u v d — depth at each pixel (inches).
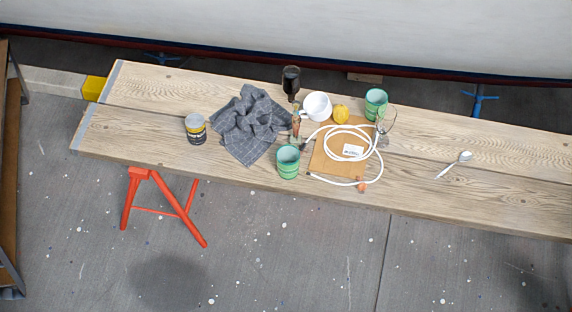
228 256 134.81
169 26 134.29
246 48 139.28
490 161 115.39
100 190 142.95
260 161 115.68
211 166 115.20
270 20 126.71
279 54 140.35
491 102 234.19
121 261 134.14
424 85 238.20
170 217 139.50
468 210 110.33
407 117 120.43
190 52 151.27
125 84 124.83
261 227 138.24
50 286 131.03
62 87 153.85
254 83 124.66
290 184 113.25
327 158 115.74
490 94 236.09
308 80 239.50
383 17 121.13
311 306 129.09
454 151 116.53
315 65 147.64
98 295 130.16
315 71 241.67
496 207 110.56
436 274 132.31
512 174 114.31
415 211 110.37
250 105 119.51
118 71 126.49
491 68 133.39
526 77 136.92
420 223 138.42
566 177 113.50
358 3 118.73
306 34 129.41
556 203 110.79
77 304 129.07
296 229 137.96
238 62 244.11
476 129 118.99
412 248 135.43
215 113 120.87
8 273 125.34
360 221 138.82
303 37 130.59
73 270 132.98
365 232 137.47
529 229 108.26
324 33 128.18
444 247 135.44
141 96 123.28
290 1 120.84
